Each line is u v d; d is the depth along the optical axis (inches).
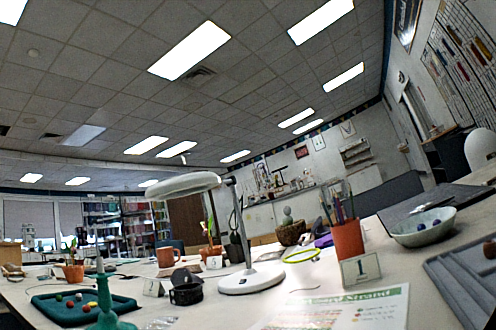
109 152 256.49
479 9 23.99
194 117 206.27
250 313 11.97
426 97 89.35
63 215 391.13
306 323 7.90
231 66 145.40
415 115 120.79
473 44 29.87
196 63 138.94
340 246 13.89
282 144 355.32
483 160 27.30
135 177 342.38
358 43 131.41
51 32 104.20
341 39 126.84
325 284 11.50
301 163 322.25
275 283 15.53
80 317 15.33
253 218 117.66
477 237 4.30
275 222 106.91
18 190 363.25
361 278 9.00
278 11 105.08
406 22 77.37
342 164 268.05
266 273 17.39
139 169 303.82
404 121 156.97
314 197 94.26
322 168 292.57
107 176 315.07
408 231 10.71
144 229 242.35
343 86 194.47
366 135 244.99
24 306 20.03
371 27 115.07
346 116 274.53
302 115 249.27
